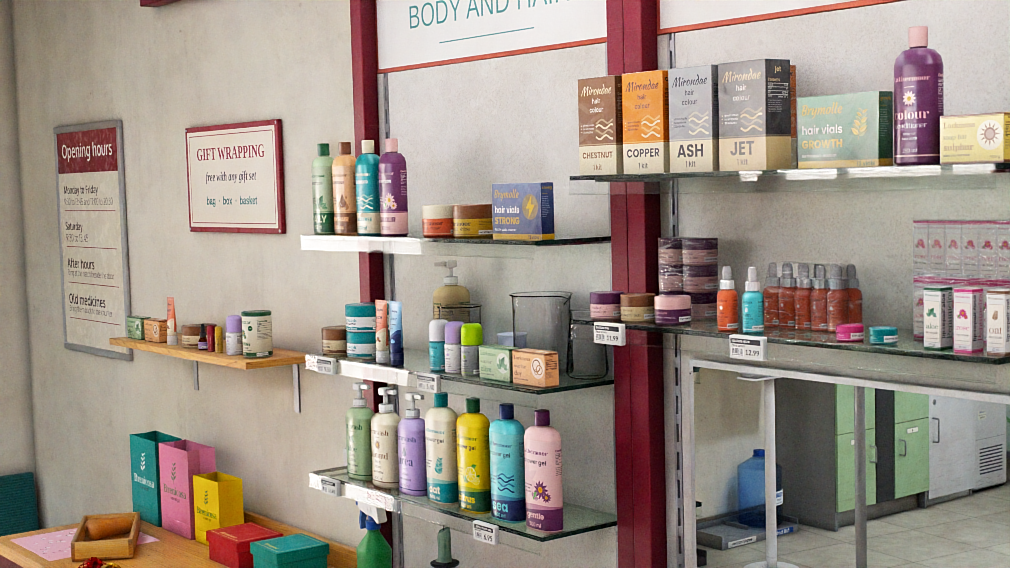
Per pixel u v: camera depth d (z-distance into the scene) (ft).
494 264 9.560
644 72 7.411
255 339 11.422
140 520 13.382
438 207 9.008
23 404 16.982
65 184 15.644
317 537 11.743
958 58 6.648
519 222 8.306
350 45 10.939
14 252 16.842
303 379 11.856
